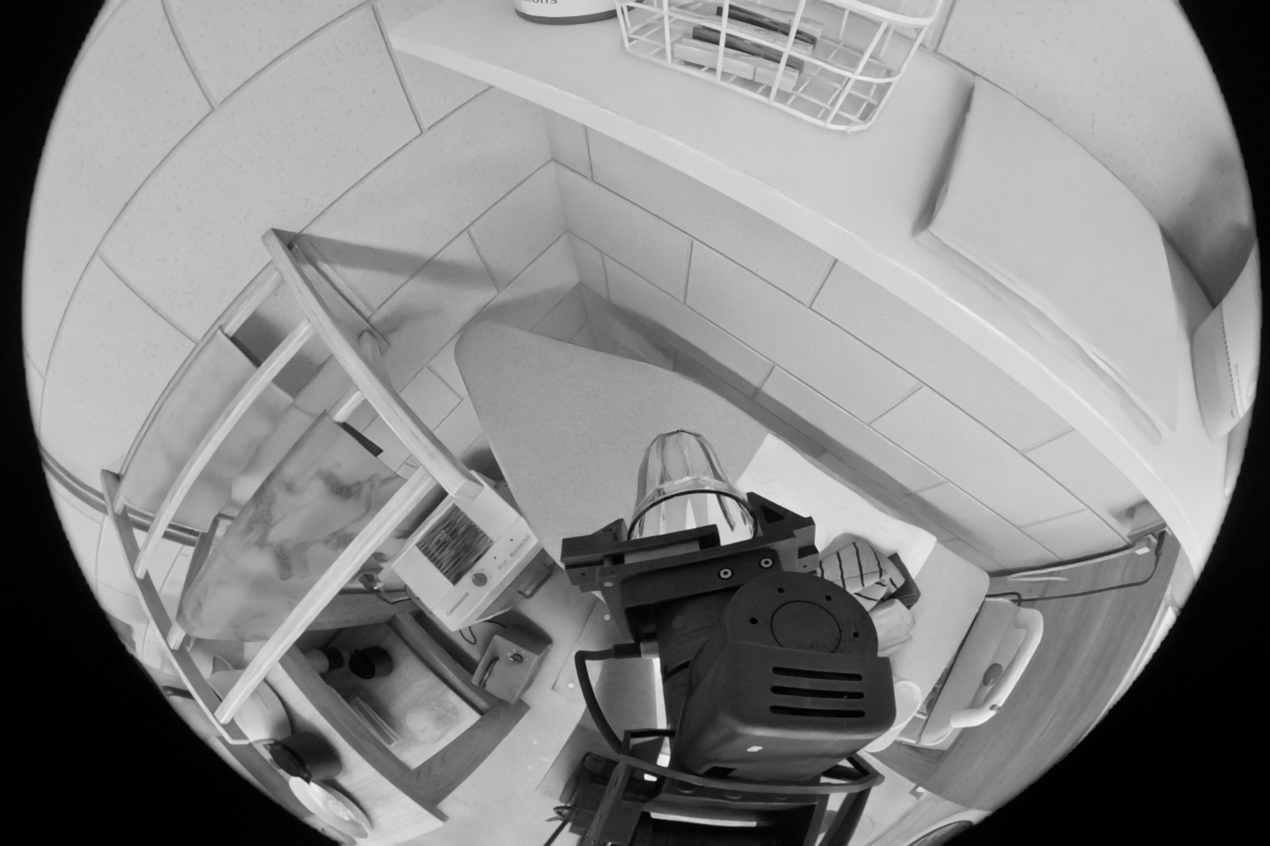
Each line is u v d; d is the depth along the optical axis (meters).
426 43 0.288
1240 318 0.074
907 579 0.517
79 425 0.202
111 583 0.202
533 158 0.749
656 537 0.229
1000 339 0.159
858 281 0.525
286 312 0.491
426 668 0.955
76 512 0.157
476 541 0.986
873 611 0.489
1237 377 0.072
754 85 0.240
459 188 0.650
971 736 0.385
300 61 0.339
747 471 0.646
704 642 0.168
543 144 0.748
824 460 0.963
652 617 0.224
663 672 0.165
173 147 0.259
